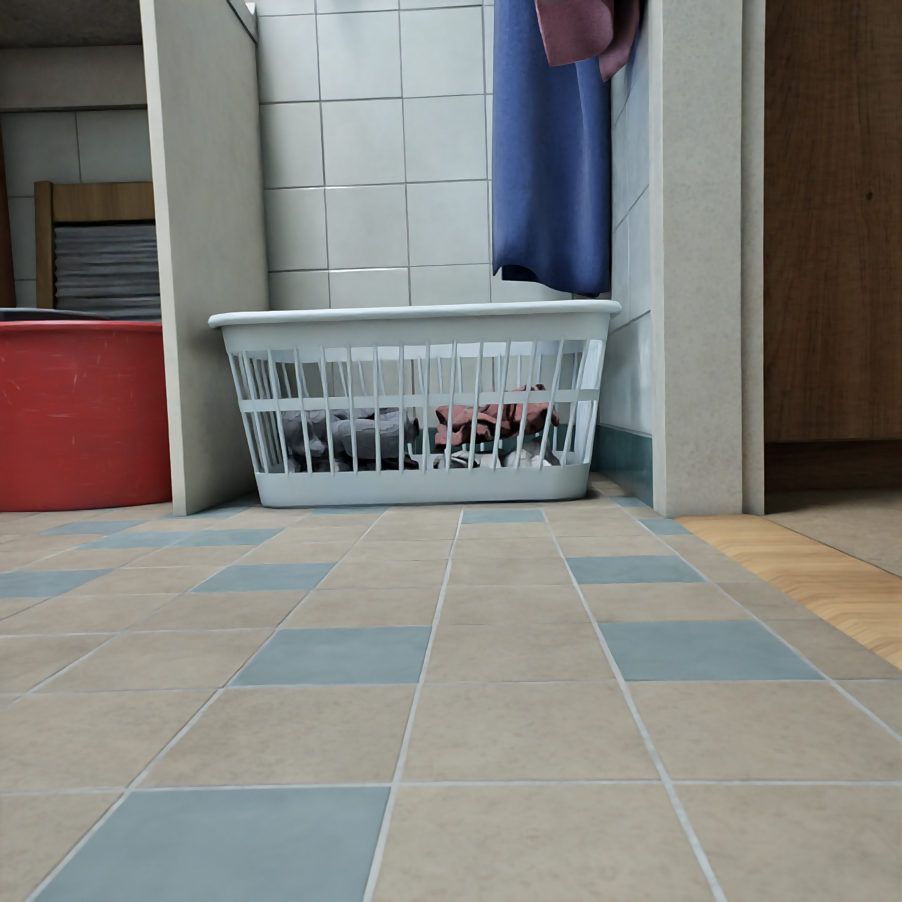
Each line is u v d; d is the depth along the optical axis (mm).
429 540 787
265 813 273
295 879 235
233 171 1261
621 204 1119
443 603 542
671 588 564
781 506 945
